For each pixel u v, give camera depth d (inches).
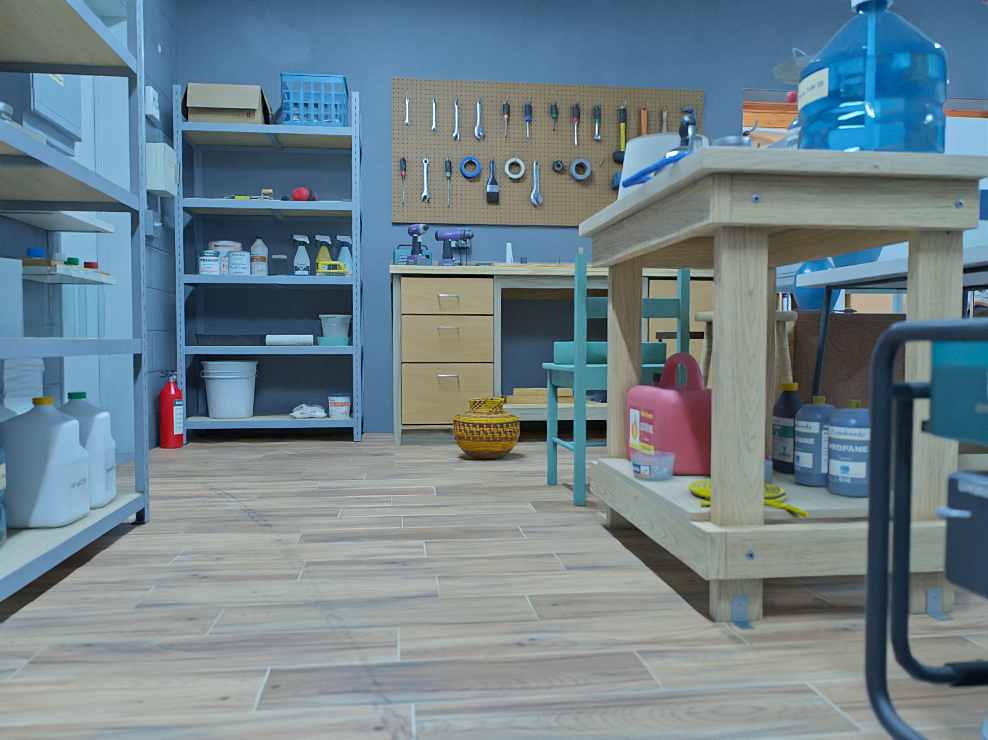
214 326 170.36
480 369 153.86
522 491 106.77
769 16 182.33
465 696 45.01
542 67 176.51
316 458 136.79
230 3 167.94
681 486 68.25
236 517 90.79
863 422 62.83
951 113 298.61
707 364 101.65
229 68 168.48
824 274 91.87
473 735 40.54
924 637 54.09
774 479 71.78
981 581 30.98
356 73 171.70
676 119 179.67
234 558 73.61
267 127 154.24
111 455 82.07
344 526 86.43
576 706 43.79
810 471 68.06
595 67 177.95
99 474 78.99
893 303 202.12
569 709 43.43
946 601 58.95
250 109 155.51
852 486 63.18
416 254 158.48
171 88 162.18
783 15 182.72
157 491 106.48
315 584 65.76
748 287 56.05
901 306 201.15
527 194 176.29
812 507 59.63
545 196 176.80
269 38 169.19
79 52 81.89
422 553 75.46
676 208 60.50
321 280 156.73
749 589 57.03
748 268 55.99
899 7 186.05
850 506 60.01
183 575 68.25
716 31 180.97
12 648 51.99
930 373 34.60
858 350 101.05
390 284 174.50
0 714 42.78
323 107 157.35
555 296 178.04
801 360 100.18
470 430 132.07
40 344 61.82
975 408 31.80
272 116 160.34
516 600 61.76
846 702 44.30
